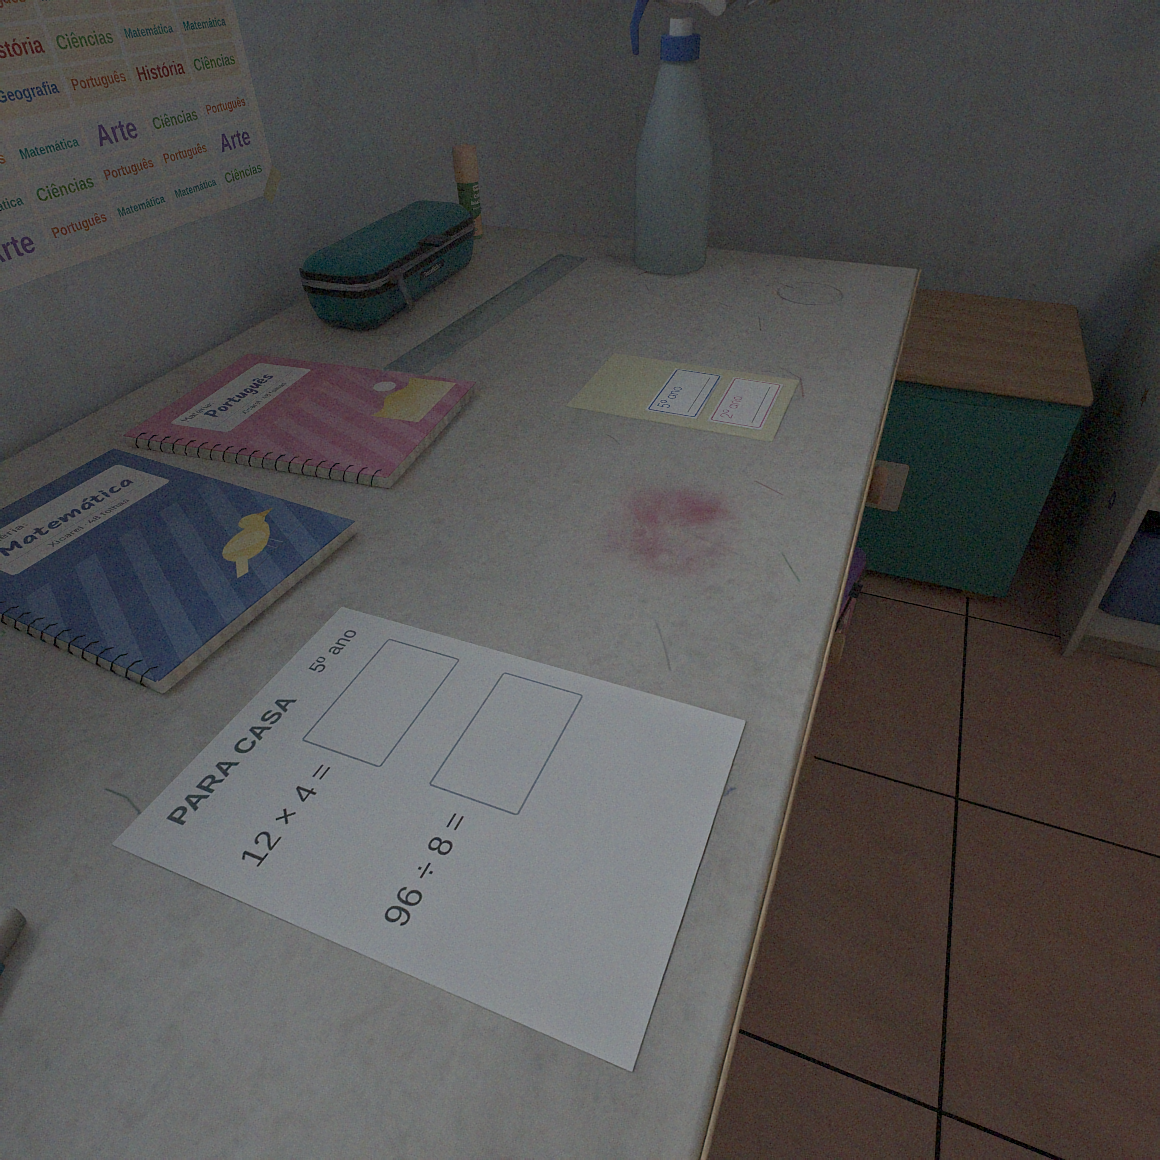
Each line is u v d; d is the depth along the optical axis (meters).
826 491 0.486
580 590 0.417
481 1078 0.240
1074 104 1.350
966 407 1.293
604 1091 0.237
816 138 1.523
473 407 0.581
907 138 1.468
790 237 1.645
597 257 0.844
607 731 0.342
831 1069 0.899
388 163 0.864
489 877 0.290
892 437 1.369
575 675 0.368
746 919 0.277
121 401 0.599
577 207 1.346
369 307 0.673
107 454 0.519
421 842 0.302
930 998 0.955
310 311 0.737
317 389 0.589
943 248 1.551
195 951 0.272
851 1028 0.930
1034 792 1.178
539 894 0.285
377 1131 0.230
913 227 1.550
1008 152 1.423
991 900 1.050
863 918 1.033
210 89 0.638
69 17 0.527
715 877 0.290
